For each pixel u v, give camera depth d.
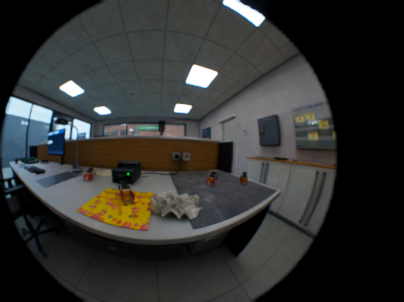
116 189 0.359
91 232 0.118
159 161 0.836
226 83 1.376
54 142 0.490
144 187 0.432
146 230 0.160
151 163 0.829
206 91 1.898
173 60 1.015
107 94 1.859
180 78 1.531
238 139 1.848
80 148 0.723
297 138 0.365
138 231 0.154
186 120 4.334
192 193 0.373
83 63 0.567
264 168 0.879
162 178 0.602
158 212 0.235
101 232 0.121
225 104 2.177
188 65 1.111
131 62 0.978
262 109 0.992
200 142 0.867
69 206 0.146
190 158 0.866
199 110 3.192
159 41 0.601
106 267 0.211
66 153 0.690
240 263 0.212
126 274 0.213
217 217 0.196
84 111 2.434
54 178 0.258
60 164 0.593
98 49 0.457
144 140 0.808
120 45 0.546
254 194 0.269
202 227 0.169
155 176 0.643
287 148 0.587
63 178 0.307
